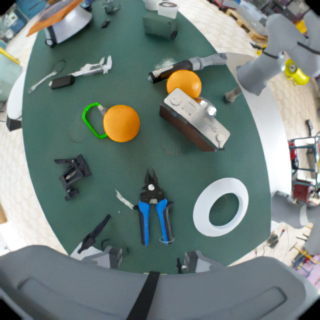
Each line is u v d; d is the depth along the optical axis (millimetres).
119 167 288
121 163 288
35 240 1034
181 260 299
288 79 1107
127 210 290
